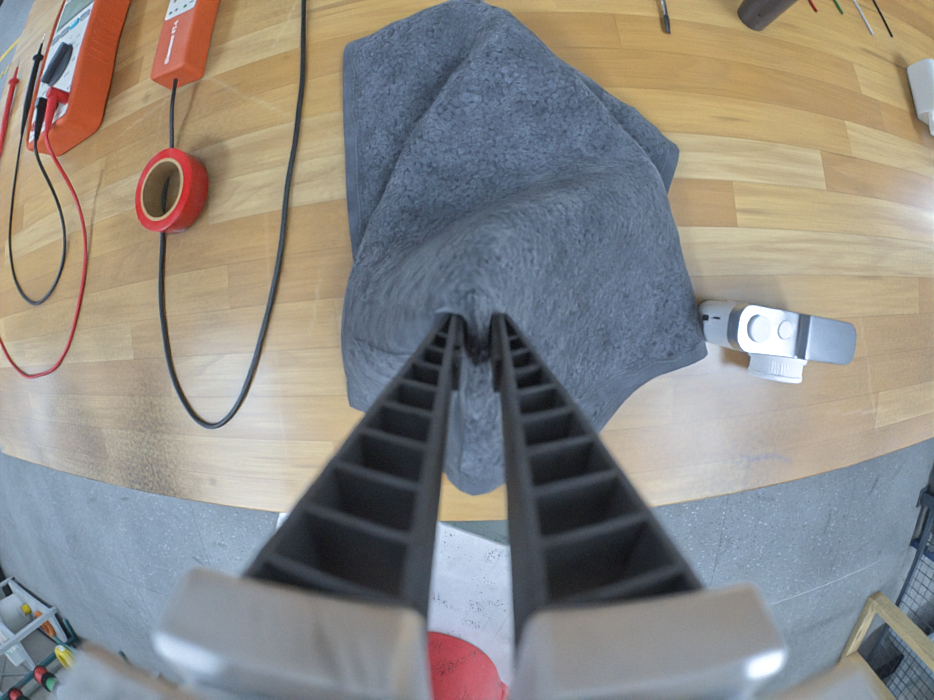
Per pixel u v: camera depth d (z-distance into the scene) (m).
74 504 1.402
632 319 0.199
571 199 0.163
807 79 0.196
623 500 0.058
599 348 0.194
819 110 0.198
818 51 0.191
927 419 0.212
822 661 1.181
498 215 0.146
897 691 0.867
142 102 0.236
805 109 0.200
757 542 1.142
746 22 0.192
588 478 0.060
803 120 0.201
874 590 1.121
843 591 1.135
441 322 0.124
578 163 0.195
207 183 0.234
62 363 0.270
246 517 1.279
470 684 0.313
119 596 1.451
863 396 0.218
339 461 0.062
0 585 1.491
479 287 0.122
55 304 0.264
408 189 0.204
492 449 0.144
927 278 0.200
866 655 1.161
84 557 1.450
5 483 1.504
